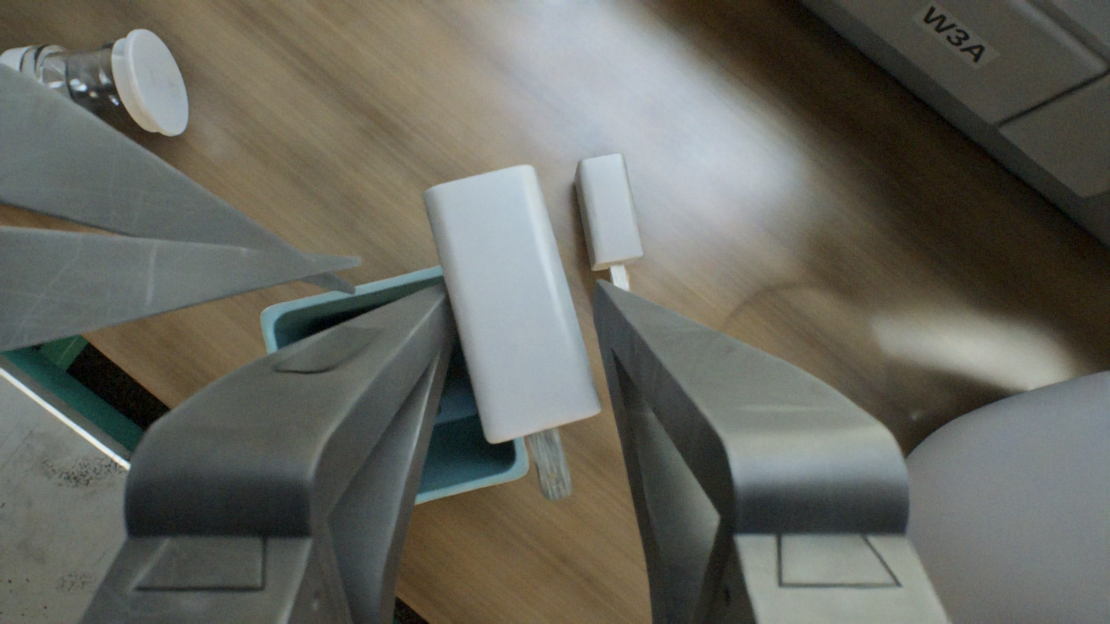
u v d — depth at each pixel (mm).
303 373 89
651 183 359
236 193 353
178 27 357
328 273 128
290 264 123
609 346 133
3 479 355
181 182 110
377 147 356
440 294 130
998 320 359
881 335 357
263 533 71
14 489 355
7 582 352
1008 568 210
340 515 106
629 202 321
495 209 130
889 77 366
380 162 355
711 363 96
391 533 105
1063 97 278
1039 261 362
